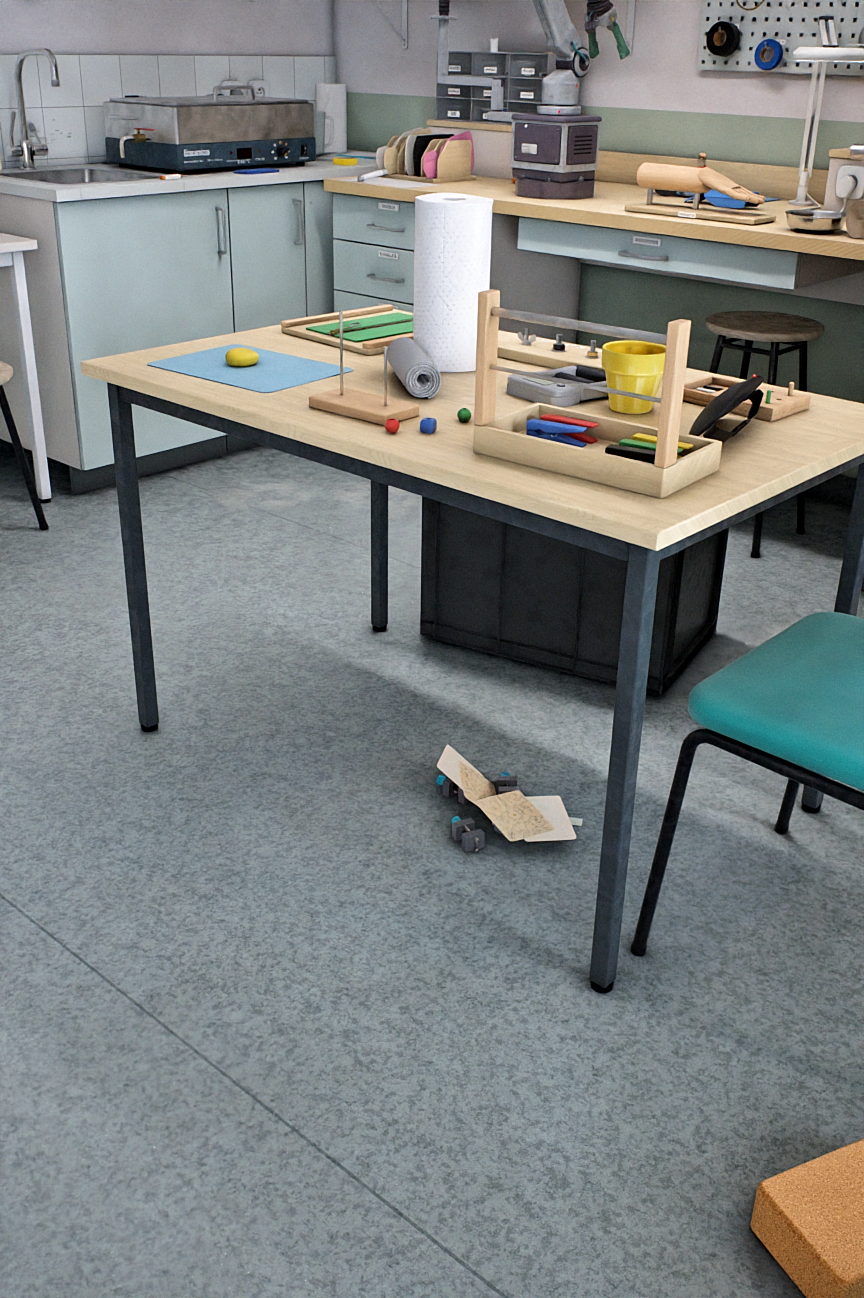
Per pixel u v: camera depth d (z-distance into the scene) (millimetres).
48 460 4084
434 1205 1502
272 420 1894
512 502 1620
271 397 2000
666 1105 1651
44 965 1875
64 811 2247
